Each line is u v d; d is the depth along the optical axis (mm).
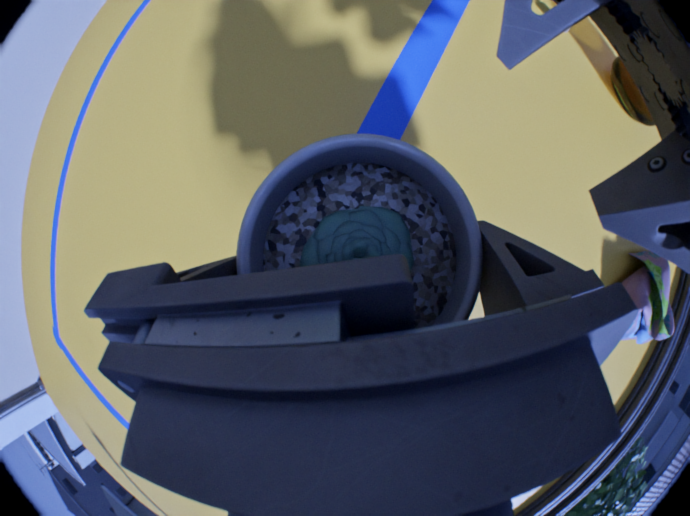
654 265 122
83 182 240
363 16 174
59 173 254
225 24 191
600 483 1086
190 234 217
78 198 245
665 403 3637
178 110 207
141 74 211
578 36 137
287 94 192
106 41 218
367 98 184
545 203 173
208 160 207
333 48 182
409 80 177
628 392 167
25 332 359
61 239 263
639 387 153
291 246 106
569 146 162
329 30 180
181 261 222
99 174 233
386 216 100
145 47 207
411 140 183
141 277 59
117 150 224
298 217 107
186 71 202
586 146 158
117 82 218
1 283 248
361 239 98
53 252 273
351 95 185
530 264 79
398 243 99
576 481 158
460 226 97
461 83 172
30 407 348
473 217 90
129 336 58
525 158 171
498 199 179
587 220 167
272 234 109
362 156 104
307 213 107
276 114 195
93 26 224
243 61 193
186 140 209
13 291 306
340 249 99
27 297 340
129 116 218
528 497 201
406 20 170
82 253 252
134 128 218
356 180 107
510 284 73
